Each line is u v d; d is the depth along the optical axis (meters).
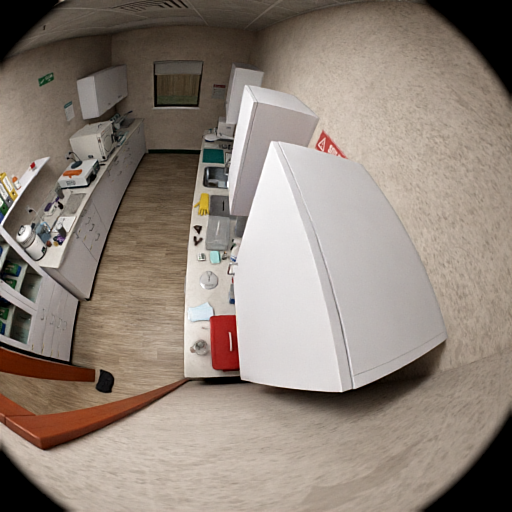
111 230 2.679
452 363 0.216
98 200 2.144
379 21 0.236
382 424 0.160
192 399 0.638
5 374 1.013
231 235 1.903
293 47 0.882
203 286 1.569
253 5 0.675
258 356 0.531
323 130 0.730
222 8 0.820
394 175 0.413
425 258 0.333
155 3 0.554
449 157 0.238
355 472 0.083
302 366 0.285
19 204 1.138
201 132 3.712
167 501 0.064
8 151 0.786
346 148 0.603
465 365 0.179
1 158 0.720
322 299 0.252
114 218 2.806
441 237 0.289
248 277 0.693
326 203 0.360
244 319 0.737
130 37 1.668
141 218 2.906
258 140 0.851
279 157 0.425
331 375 0.209
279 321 0.397
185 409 0.450
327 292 0.254
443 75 0.163
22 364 0.623
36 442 0.057
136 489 0.069
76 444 0.106
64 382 1.416
